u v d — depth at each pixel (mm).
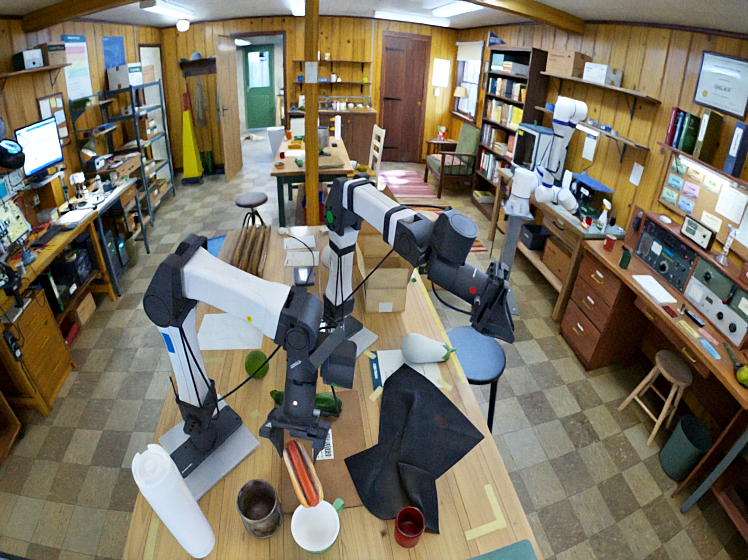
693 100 1634
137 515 564
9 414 1330
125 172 3048
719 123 1456
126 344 2188
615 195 2547
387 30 5142
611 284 1992
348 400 879
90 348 2098
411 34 5217
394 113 5871
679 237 1690
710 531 1204
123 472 1446
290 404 541
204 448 693
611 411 1966
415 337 972
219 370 924
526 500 1531
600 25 2375
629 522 1360
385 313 1186
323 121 5227
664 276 1843
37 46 1808
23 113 1839
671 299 1655
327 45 5103
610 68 2200
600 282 2097
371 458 748
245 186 4947
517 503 664
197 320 1085
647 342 2261
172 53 4592
